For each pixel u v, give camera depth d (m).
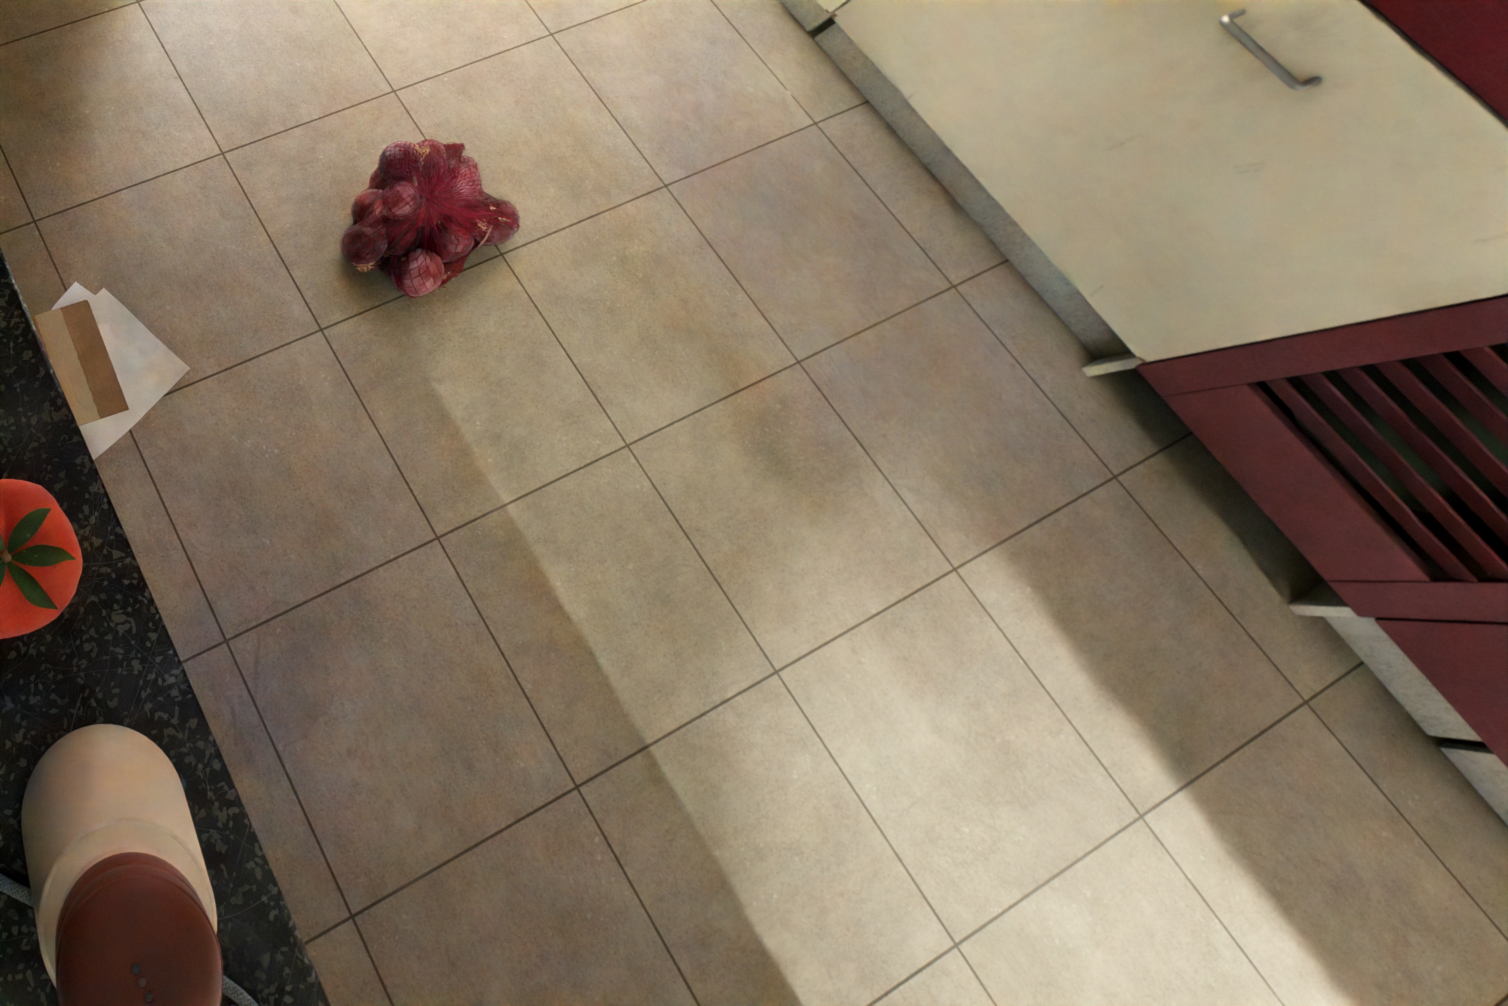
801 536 1.170
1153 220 1.138
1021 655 1.127
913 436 1.233
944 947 0.998
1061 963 0.999
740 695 1.090
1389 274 0.971
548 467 1.187
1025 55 1.198
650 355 1.258
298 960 0.245
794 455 1.213
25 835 0.230
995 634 1.135
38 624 0.246
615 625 1.113
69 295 1.244
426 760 1.043
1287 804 1.076
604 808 1.033
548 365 1.244
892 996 0.978
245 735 1.042
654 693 1.085
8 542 0.243
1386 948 1.022
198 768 0.262
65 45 1.410
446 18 1.473
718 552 1.156
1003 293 1.329
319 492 1.157
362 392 1.213
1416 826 1.074
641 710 1.077
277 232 1.301
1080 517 1.201
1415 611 1.049
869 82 1.442
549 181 1.361
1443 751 1.108
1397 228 0.954
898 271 1.334
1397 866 1.056
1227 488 1.229
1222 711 1.114
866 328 1.294
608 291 1.294
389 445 1.187
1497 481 0.960
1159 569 1.179
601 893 1.000
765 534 1.168
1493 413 0.940
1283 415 1.100
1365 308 0.997
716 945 0.987
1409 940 1.027
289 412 1.197
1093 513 1.204
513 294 1.284
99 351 1.210
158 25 1.435
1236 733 1.104
